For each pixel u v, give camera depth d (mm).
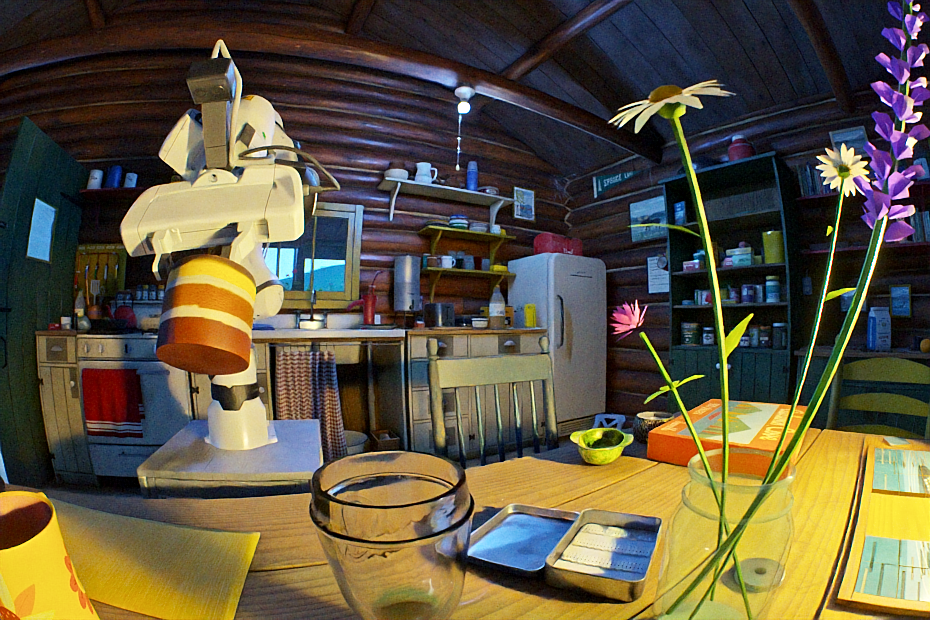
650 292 3063
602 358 3224
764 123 2123
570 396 3015
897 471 297
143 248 243
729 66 1940
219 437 647
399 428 2370
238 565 221
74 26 864
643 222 3103
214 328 224
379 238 2826
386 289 2885
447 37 2554
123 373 1251
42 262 1003
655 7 1770
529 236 3634
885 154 94
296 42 1341
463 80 1889
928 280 1273
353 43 1498
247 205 286
